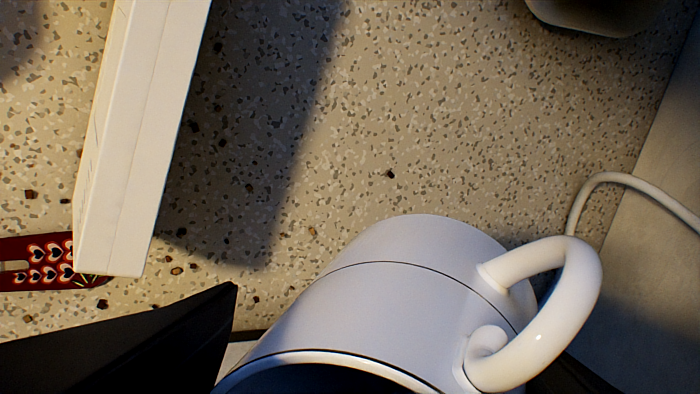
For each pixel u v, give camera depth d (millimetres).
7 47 238
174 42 196
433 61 315
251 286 322
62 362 76
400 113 319
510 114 347
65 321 288
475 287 145
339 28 289
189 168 285
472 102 334
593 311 424
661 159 391
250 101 285
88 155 233
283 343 116
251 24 273
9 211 261
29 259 268
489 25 321
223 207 299
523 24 329
